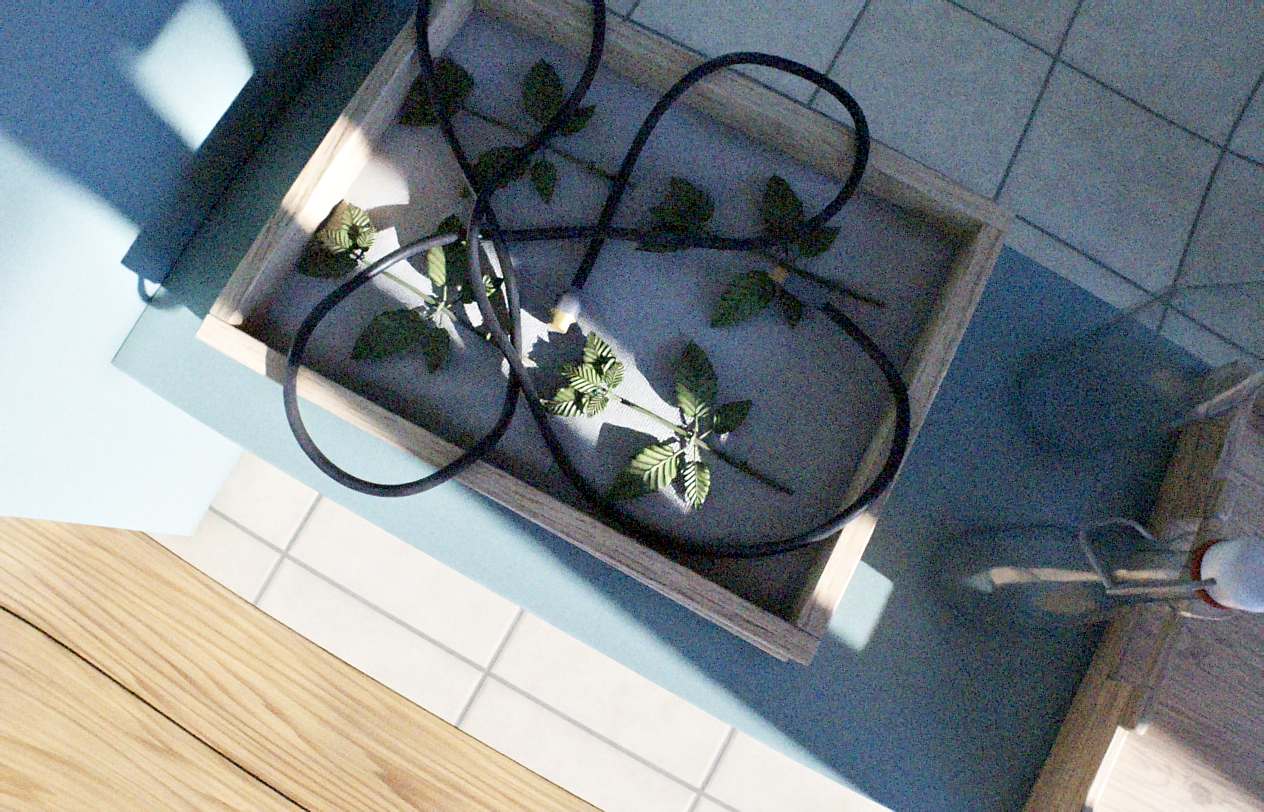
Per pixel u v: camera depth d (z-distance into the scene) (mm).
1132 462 470
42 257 375
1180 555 453
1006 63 780
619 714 651
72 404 448
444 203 432
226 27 412
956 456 467
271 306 417
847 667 443
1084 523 462
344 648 654
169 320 470
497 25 454
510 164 420
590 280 426
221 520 671
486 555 449
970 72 776
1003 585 453
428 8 419
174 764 630
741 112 429
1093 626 450
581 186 436
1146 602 432
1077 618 451
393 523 451
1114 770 428
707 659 441
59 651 645
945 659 445
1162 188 759
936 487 463
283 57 471
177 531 640
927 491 463
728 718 436
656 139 442
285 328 416
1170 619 394
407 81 431
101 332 444
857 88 767
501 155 430
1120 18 797
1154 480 468
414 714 646
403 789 634
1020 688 442
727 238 415
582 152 440
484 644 658
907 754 434
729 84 421
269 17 439
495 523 452
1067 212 749
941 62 777
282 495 677
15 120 331
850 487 401
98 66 351
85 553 662
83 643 647
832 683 441
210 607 657
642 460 400
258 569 665
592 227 418
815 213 436
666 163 440
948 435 470
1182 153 768
